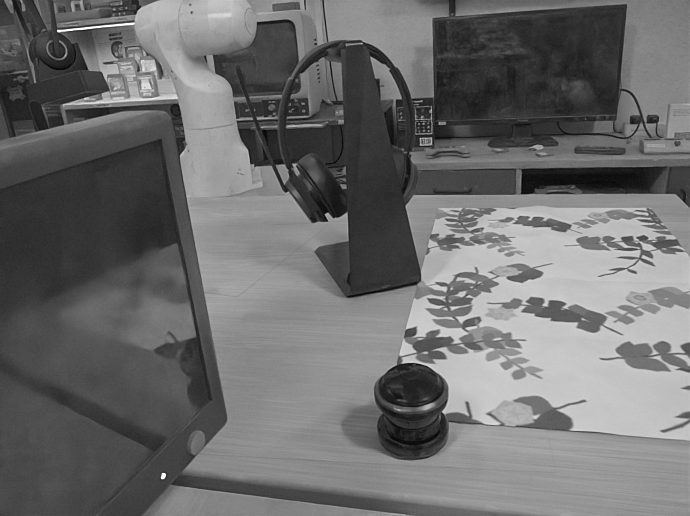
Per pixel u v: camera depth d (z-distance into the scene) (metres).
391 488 0.322
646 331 0.451
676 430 0.345
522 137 2.139
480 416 0.372
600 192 2.014
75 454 0.208
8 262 0.178
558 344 0.439
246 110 2.014
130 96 2.456
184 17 1.082
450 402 0.387
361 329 0.491
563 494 0.308
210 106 1.147
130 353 0.230
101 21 2.164
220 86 1.152
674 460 0.324
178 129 2.480
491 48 2.023
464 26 2.015
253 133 2.499
